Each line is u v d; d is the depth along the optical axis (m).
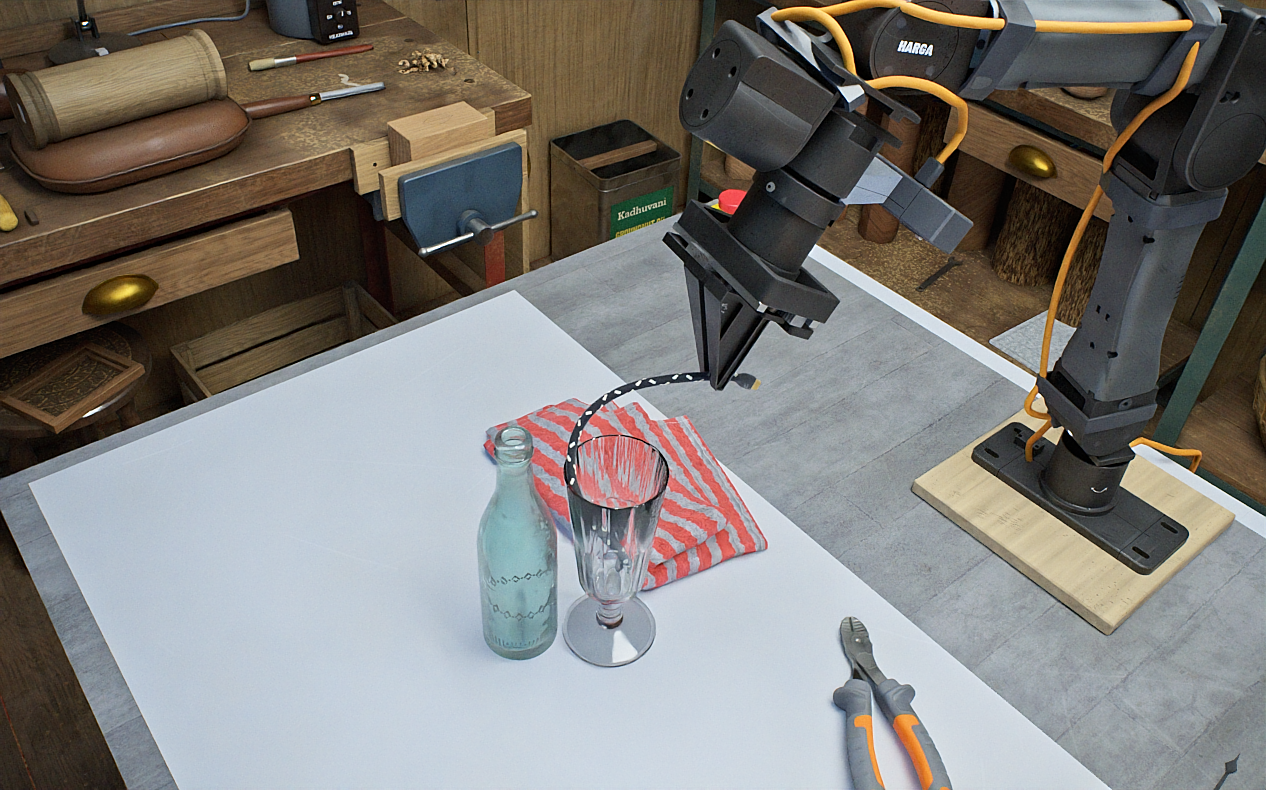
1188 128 0.698
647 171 2.458
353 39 1.835
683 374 0.743
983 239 2.512
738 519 0.954
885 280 2.410
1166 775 0.782
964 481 0.993
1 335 1.386
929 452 1.046
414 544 0.928
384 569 0.905
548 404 1.080
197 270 1.513
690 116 0.629
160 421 1.040
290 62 1.734
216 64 1.466
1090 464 0.921
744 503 0.975
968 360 1.164
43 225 1.337
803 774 0.771
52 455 2.124
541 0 2.335
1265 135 0.705
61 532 0.924
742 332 0.731
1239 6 0.664
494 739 0.784
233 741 0.775
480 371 1.117
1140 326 0.817
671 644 0.856
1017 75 0.642
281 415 1.052
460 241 1.539
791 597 0.898
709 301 0.689
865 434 1.063
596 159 2.497
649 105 2.706
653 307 1.220
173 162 1.428
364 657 0.835
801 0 2.216
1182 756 0.795
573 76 2.502
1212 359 1.828
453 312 1.198
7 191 1.398
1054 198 2.276
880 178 0.695
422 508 0.961
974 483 0.992
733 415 1.078
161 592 0.877
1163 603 0.909
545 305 1.215
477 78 1.729
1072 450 0.944
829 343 1.179
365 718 0.793
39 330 1.414
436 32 2.213
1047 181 1.940
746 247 0.674
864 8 0.612
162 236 1.475
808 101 0.613
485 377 1.109
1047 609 0.899
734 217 0.685
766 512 0.973
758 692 0.824
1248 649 0.874
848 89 0.613
